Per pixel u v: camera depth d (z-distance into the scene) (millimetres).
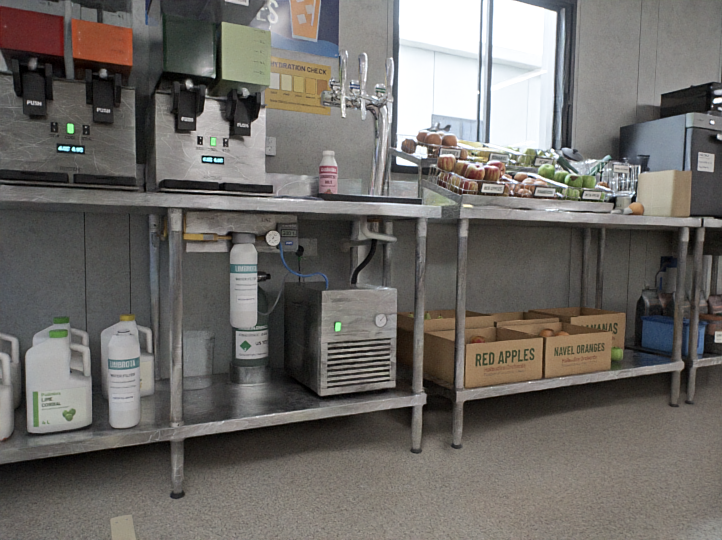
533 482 1794
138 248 2132
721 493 1736
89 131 1674
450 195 2085
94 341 2084
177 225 1591
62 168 1650
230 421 1697
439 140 2327
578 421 2412
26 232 1963
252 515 1553
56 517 1526
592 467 1921
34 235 1975
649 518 1572
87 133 1669
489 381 2143
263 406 1835
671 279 3463
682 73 3486
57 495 1654
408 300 2694
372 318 1984
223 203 1617
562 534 1478
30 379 1530
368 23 2499
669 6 3389
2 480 1749
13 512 1549
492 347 2138
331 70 2435
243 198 1642
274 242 1800
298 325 2102
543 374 2280
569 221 2207
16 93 1555
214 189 1728
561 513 1592
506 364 2175
